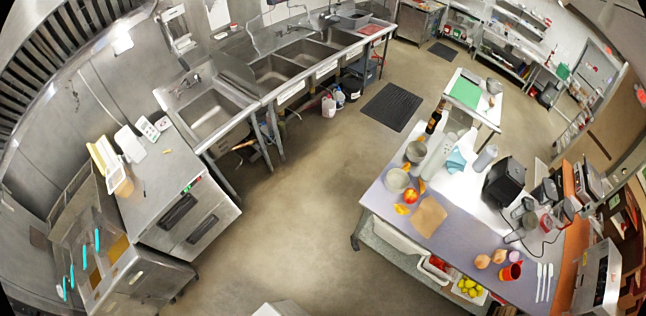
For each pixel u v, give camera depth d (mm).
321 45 2090
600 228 652
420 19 3459
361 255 1722
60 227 611
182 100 1505
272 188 2087
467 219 964
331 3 2255
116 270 732
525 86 3593
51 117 547
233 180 2127
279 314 724
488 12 3251
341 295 1523
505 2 2760
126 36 838
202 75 1540
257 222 1881
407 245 1244
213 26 1385
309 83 1949
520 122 2780
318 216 1930
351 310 1446
